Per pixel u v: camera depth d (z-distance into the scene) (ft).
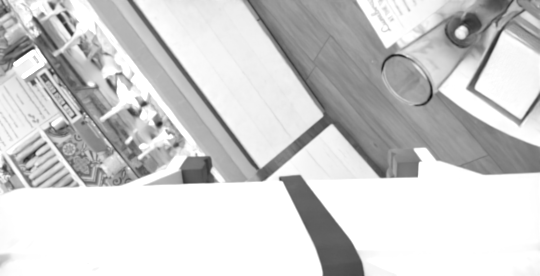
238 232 0.332
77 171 15.166
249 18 8.310
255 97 8.196
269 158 8.177
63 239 0.335
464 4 2.081
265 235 0.326
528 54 1.831
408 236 0.315
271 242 0.317
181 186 0.419
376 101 7.443
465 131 6.229
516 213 0.333
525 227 0.314
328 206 0.362
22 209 0.385
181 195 0.396
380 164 8.693
